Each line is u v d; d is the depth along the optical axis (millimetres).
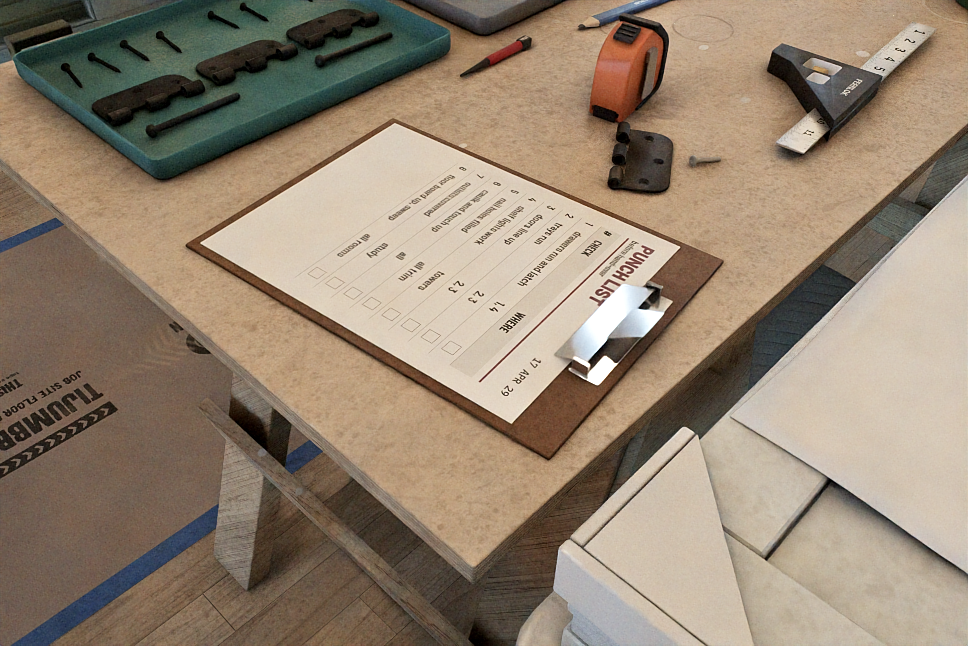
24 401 1562
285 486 1077
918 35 901
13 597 1292
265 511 1236
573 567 385
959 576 399
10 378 1600
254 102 795
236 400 1189
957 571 400
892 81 854
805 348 490
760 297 623
